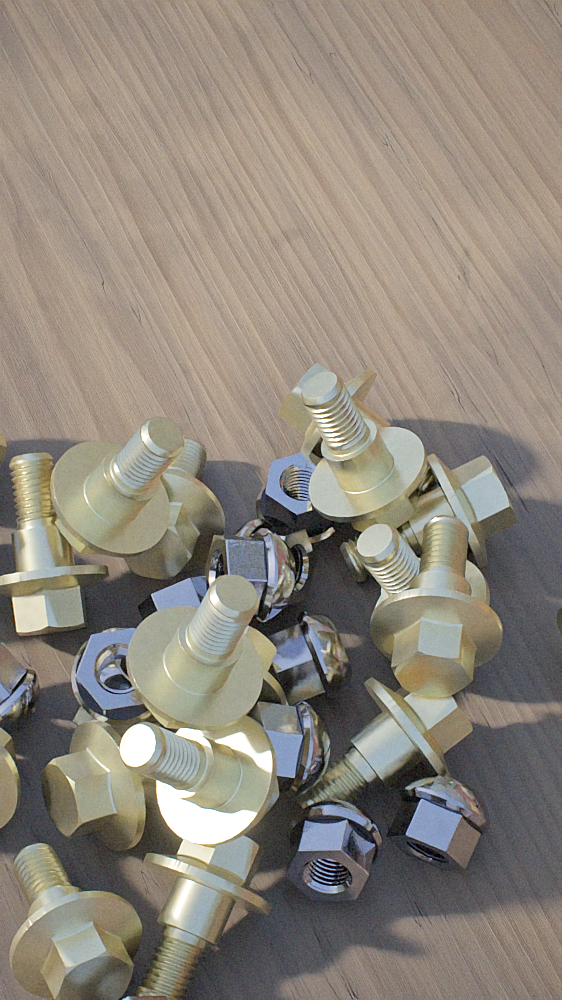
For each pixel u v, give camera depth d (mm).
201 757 589
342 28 809
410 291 744
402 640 621
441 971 614
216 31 806
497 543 691
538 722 658
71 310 734
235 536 646
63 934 587
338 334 733
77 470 649
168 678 592
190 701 590
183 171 768
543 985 613
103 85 789
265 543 638
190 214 758
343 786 629
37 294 737
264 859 631
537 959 617
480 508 668
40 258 745
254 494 698
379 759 627
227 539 636
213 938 600
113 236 752
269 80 794
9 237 750
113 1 813
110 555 642
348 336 732
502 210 765
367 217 760
